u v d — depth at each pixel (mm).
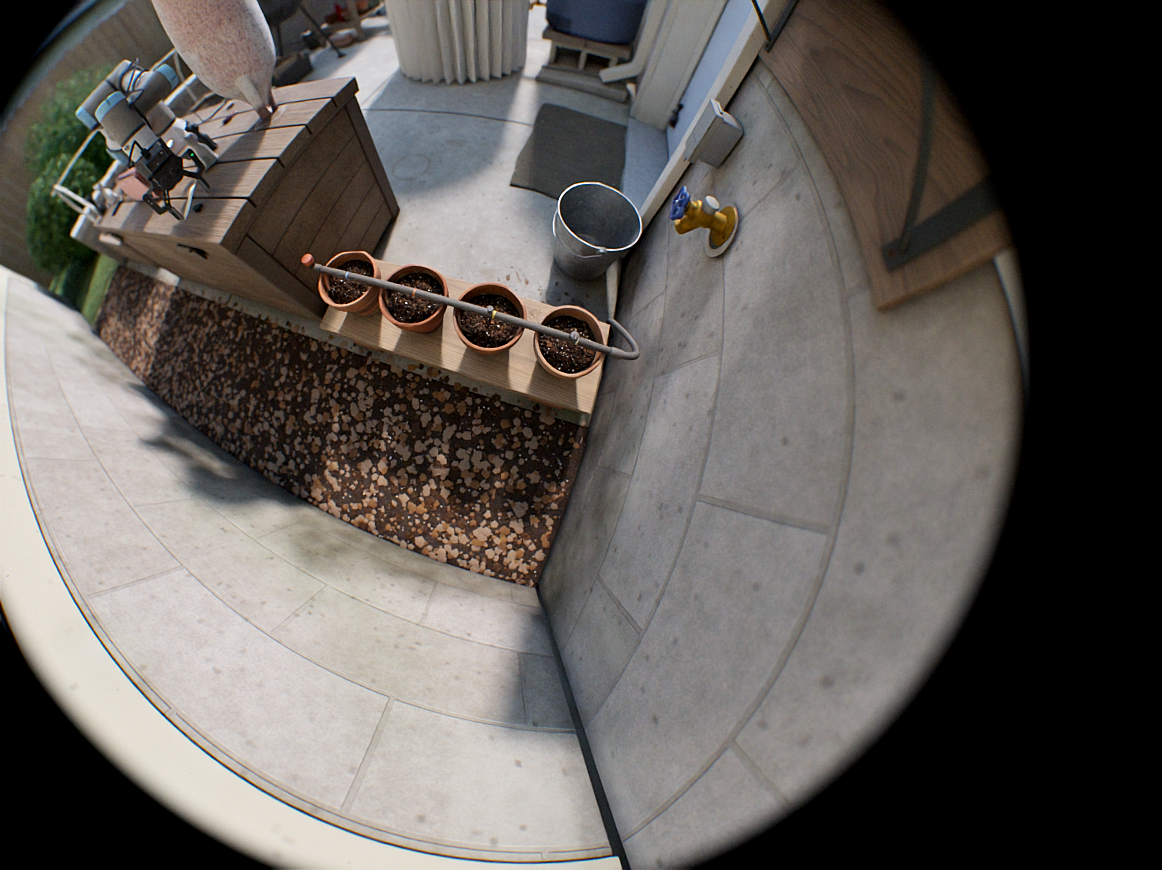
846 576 83
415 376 888
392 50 1405
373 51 1422
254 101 390
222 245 400
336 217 711
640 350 659
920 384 69
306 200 580
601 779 132
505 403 872
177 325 969
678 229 416
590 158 1069
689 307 470
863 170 99
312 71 1412
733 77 281
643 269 764
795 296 219
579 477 804
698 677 153
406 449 841
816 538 126
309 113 463
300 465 835
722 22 464
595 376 710
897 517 63
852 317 141
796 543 143
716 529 250
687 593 242
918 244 60
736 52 241
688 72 775
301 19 1325
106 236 805
